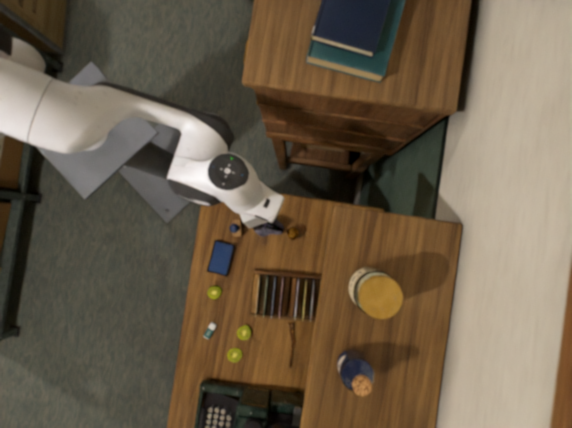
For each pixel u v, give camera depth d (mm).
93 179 1114
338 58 648
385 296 537
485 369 513
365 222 642
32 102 468
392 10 650
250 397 1023
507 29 591
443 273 638
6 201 1735
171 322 1834
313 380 635
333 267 640
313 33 628
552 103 454
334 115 832
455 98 677
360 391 536
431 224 641
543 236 435
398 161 1147
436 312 637
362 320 637
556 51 461
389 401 634
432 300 637
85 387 1829
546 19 491
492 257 537
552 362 392
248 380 1112
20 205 1737
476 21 716
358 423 633
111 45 1872
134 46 1871
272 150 1852
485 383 508
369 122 860
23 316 1841
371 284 538
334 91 679
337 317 638
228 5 1873
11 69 462
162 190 1839
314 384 635
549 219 429
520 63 539
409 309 637
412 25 681
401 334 636
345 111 807
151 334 1834
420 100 678
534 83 497
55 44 1798
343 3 629
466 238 626
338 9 629
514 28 570
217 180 573
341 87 679
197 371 1113
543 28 495
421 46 680
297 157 1637
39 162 1860
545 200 440
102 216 1850
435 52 680
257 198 687
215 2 1874
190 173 604
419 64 679
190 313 1118
